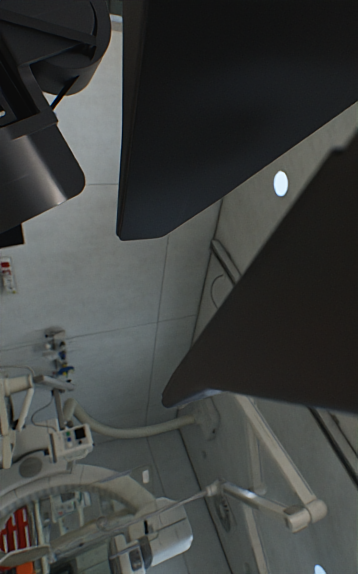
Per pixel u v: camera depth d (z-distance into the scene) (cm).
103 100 285.0
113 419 565.8
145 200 9.3
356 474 257.8
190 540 332.1
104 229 355.7
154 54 6.7
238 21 6.7
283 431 349.4
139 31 6.4
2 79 24.7
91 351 453.1
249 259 361.2
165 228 10.5
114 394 527.1
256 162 9.7
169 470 589.0
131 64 7.0
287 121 9.0
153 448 607.4
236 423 436.3
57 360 438.6
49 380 282.8
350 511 282.1
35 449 350.4
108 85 280.0
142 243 384.4
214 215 400.6
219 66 7.3
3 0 21.9
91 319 420.6
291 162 287.4
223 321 5.0
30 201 24.9
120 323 443.7
